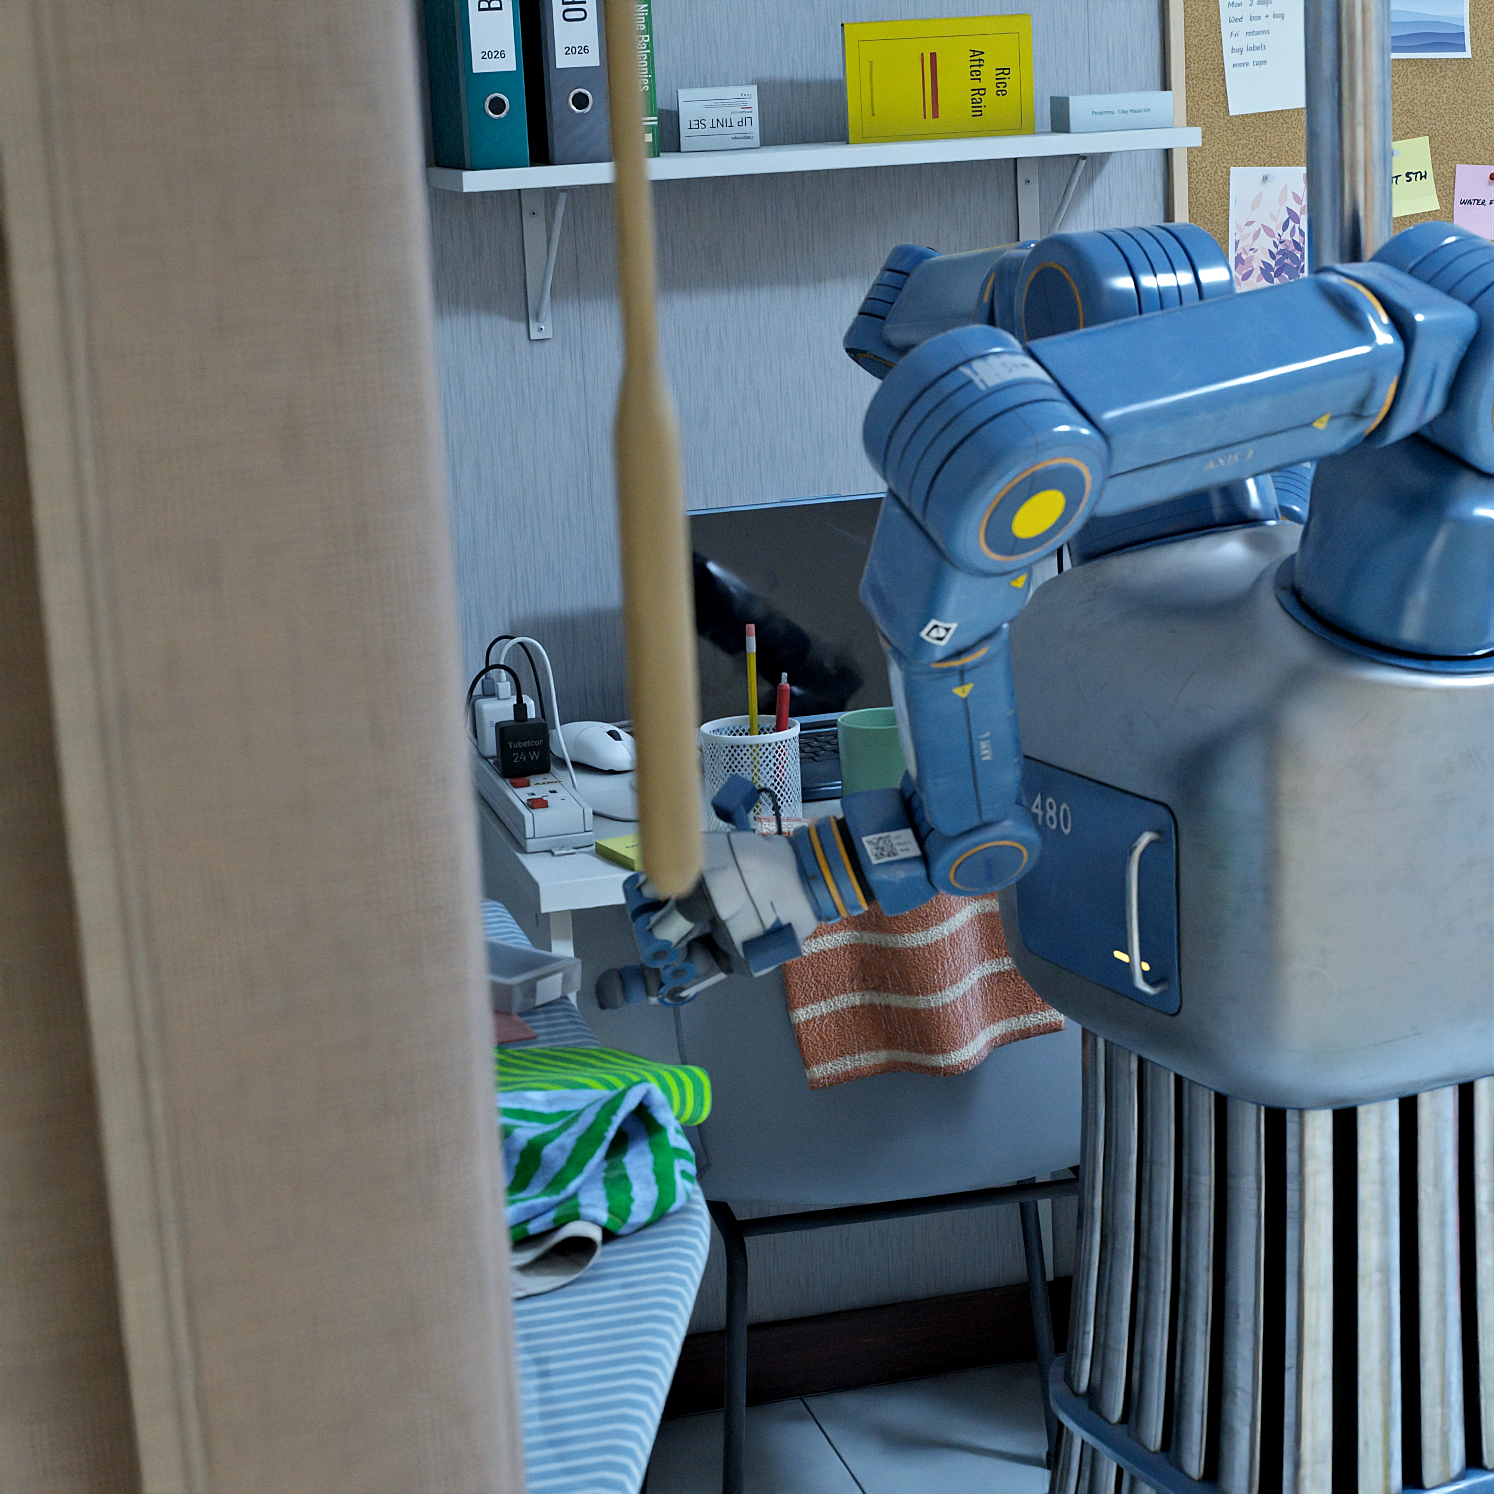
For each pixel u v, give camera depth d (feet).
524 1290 4.688
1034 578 10.207
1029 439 4.766
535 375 9.641
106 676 2.173
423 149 9.408
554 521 9.753
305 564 2.229
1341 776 5.558
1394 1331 5.998
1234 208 10.071
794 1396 10.555
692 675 2.433
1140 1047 6.072
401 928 2.312
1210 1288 6.120
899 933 7.679
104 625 2.167
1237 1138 5.978
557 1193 4.889
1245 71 9.980
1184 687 5.721
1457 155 10.244
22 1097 2.359
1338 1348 6.049
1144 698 5.814
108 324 2.134
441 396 9.579
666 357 9.736
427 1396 2.383
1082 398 4.902
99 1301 2.413
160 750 2.200
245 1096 2.269
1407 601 5.529
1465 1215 6.125
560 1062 5.579
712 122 9.392
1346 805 5.568
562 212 9.100
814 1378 10.554
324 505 2.229
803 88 9.670
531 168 8.818
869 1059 7.789
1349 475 5.581
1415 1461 6.152
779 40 9.619
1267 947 5.641
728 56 9.588
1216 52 9.954
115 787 2.188
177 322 2.157
